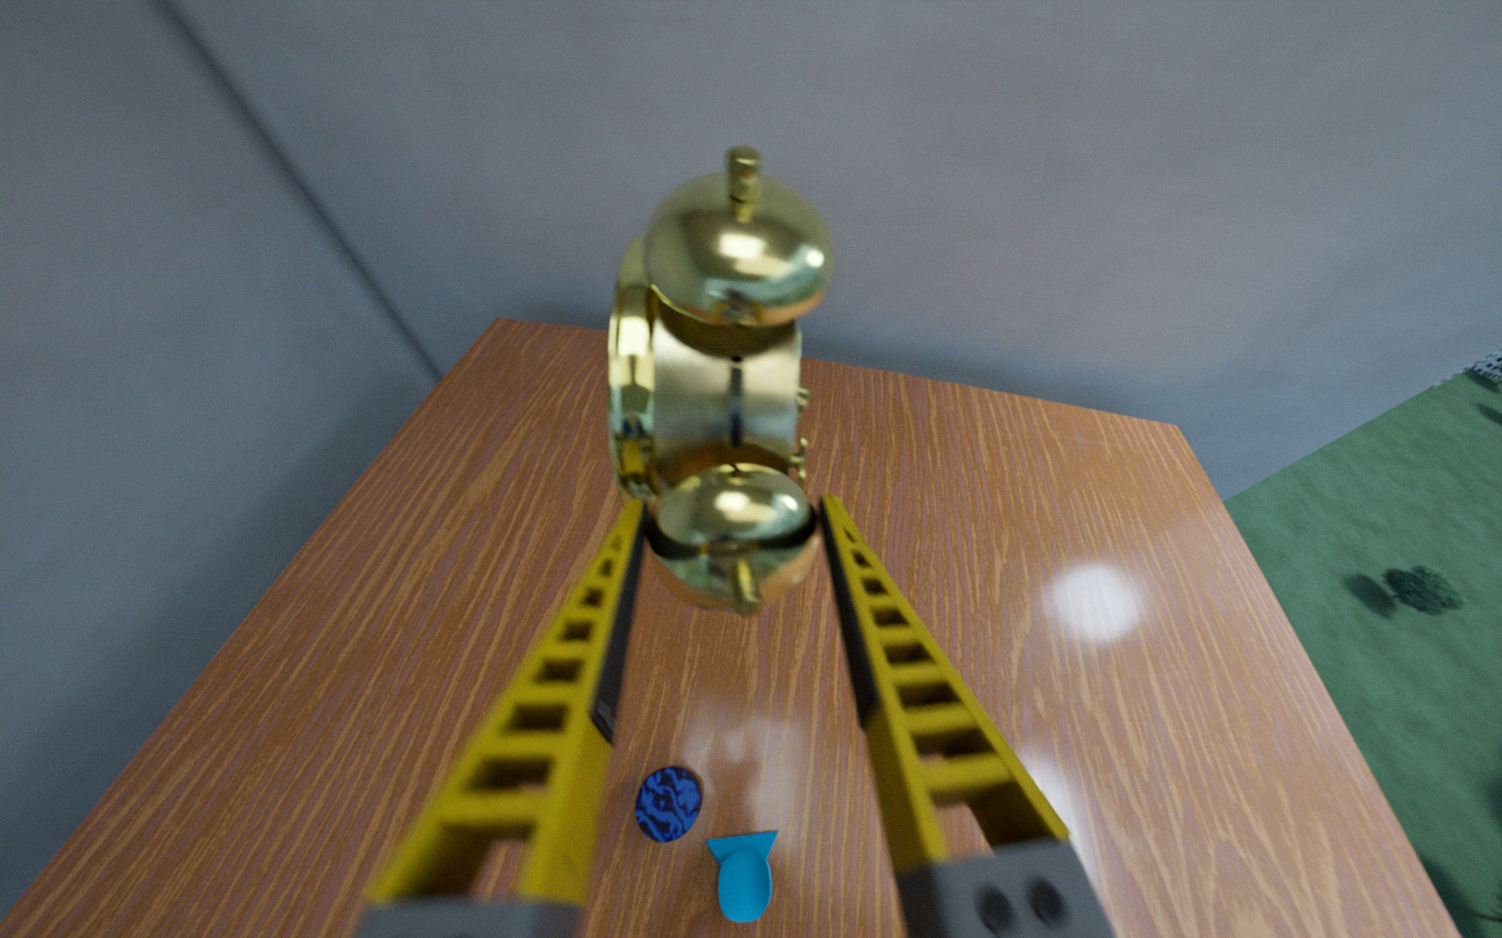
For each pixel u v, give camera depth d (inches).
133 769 14.83
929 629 21.55
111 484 21.98
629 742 17.49
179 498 25.14
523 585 21.00
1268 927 15.05
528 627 19.83
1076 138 22.00
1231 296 27.66
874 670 2.94
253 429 28.83
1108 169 22.93
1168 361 32.82
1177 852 16.41
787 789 17.00
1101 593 23.49
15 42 16.47
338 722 16.64
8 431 18.21
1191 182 22.69
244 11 20.76
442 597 20.20
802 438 6.10
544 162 26.53
